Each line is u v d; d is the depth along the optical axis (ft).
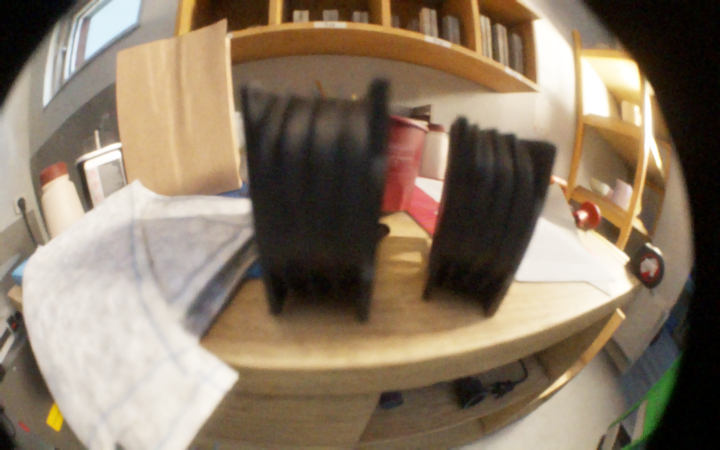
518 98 1.332
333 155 0.179
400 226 0.563
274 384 0.255
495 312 0.265
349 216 0.195
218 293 0.297
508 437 1.785
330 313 0.303
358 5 0.975
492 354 0.256
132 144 0.577
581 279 0.335
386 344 0.256
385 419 1.114
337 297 0.331
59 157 1.145
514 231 0.204
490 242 0.227
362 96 1.510
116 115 1.183
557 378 0.985
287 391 0.267
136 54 0.370
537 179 0.167
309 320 0.291
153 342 0.164
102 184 0.529
